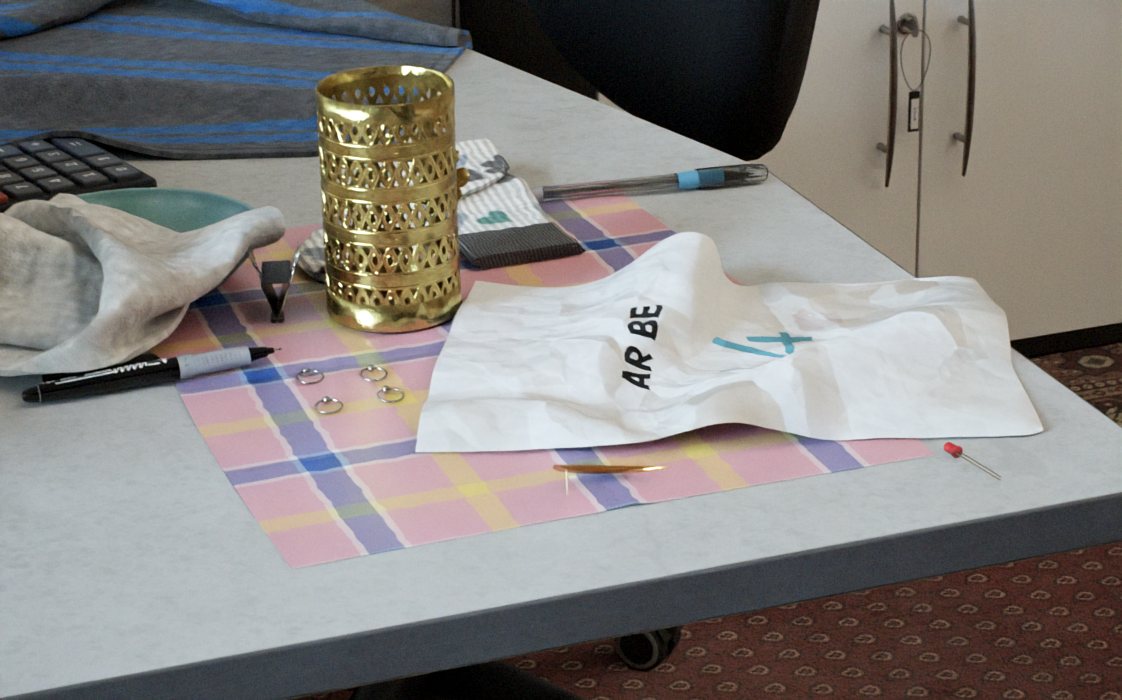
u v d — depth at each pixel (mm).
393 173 1421
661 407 1355
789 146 3138
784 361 1348
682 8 2271
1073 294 3333
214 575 1210
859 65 3133
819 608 2782
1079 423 1337
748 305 1476
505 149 1728
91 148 1697
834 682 2646
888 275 1519
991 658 2682
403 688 2409
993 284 3291
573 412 1332
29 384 1406
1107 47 3233
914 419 1336
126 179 1652
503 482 1288
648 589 1199
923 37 3152
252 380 1403
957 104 3192
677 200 1636
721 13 2178
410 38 1923
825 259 1543
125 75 1870
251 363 1421
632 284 1458
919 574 1244
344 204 1434
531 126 1768
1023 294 3309
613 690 2641
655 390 1377
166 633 1163
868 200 3196
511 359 1395
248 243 1465
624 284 1464
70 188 1634
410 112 1411
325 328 1463
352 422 1353
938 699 2613
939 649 2700
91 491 1290
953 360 1386
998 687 2631
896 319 1394
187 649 1150
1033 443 1317
